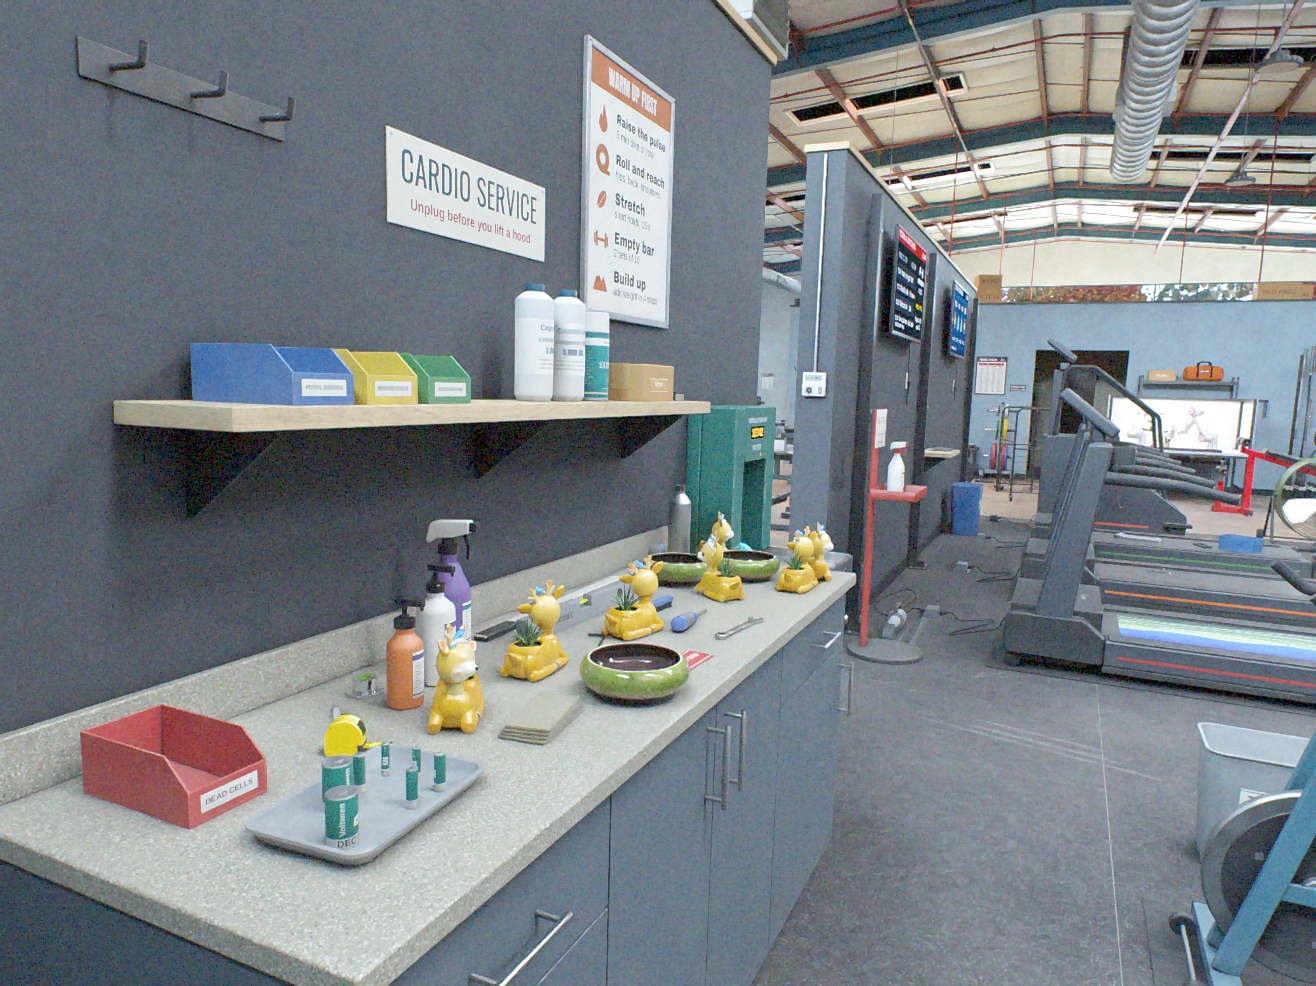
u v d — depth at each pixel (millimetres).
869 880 2530
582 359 1853
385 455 1565
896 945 2236
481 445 1788
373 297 1507
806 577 2206
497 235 1804
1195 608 5605
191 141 1180
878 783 3159
